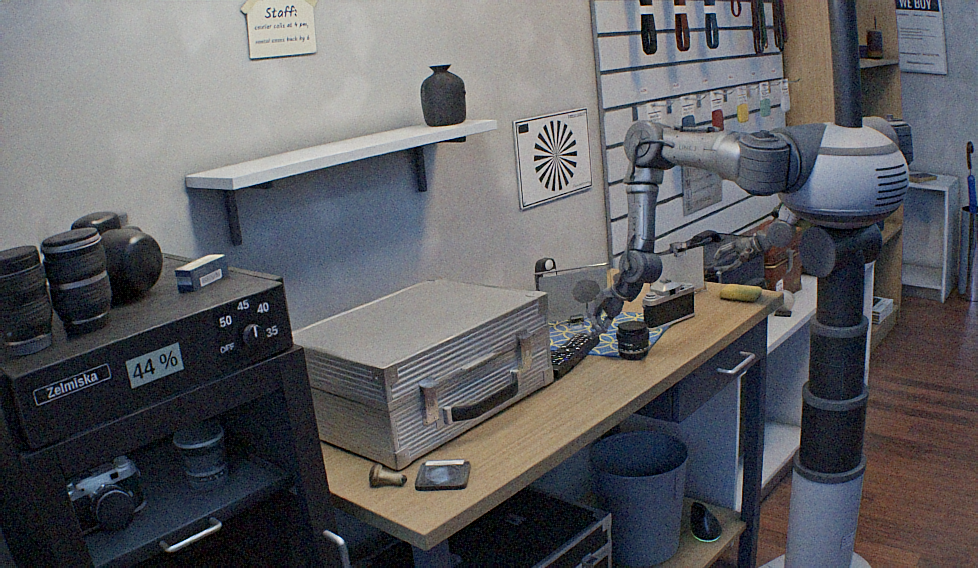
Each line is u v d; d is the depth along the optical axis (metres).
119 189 1.300
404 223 1.780
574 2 2.103
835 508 1.525
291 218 1.567
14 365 0.823
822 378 1.488
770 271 2.539
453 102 1.655
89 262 0.891
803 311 2.519
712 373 1.751
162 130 1.343
